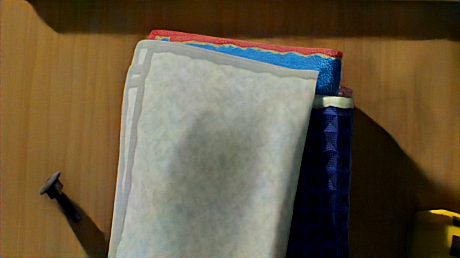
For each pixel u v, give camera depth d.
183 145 0.652
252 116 0.655
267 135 0.651
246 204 0.650
